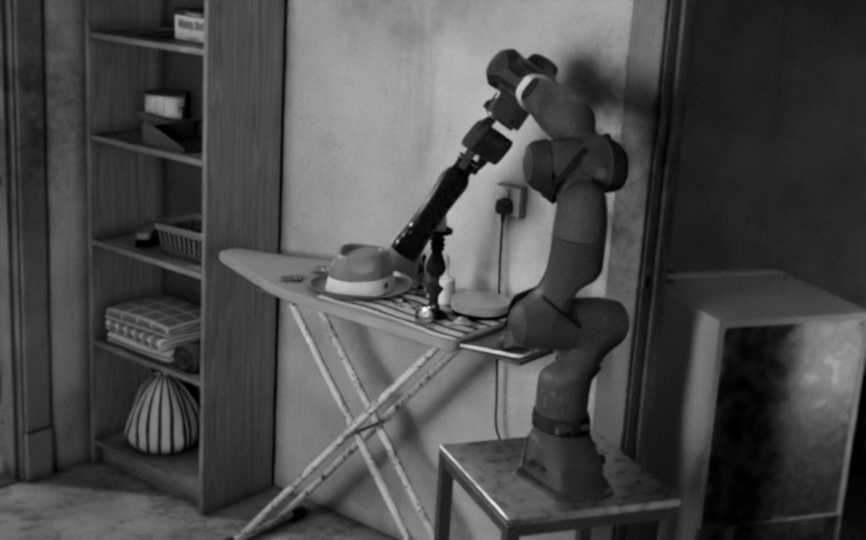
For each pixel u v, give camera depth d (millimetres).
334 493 4090
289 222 4011
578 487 2649
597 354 2665
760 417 3515
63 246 4117
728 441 3501
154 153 3872
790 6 4836
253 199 3904
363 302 3359
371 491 3982
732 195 5117
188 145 3946
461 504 3754
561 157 2606
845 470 3662
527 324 2622
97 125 4069
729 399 3465
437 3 3501
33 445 4161
